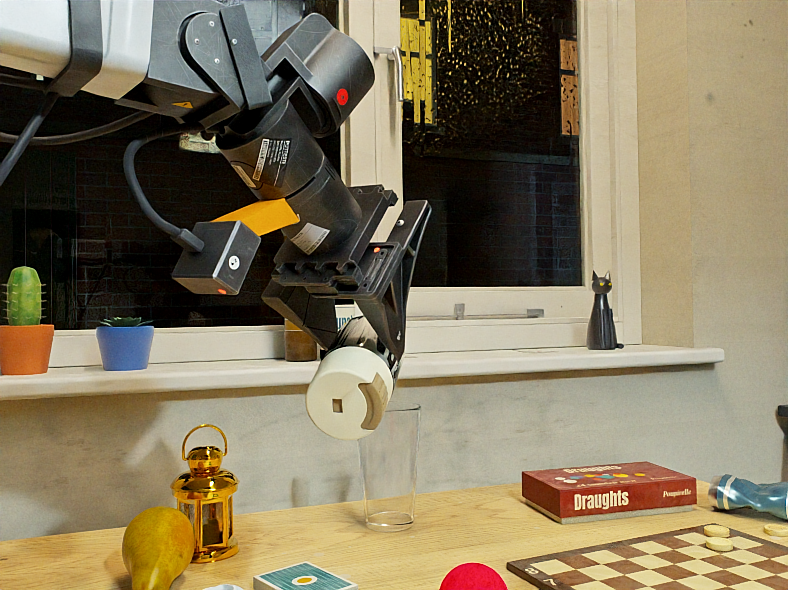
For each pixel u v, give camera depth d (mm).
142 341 1104
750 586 686
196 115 502
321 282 517
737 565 741
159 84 427
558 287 1557
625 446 1384
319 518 953
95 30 400
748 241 1503
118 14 408
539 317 1519
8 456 1018
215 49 434
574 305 1554
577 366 1298
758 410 1503
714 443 1460
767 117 1528
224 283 441
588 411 1357
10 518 1017
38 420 1032
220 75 435
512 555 803
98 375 1027
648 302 1569
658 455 1411
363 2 1377
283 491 1153
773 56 1538
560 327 1514
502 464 1291
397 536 874
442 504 1011
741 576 711
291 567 742
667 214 1513
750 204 1507
